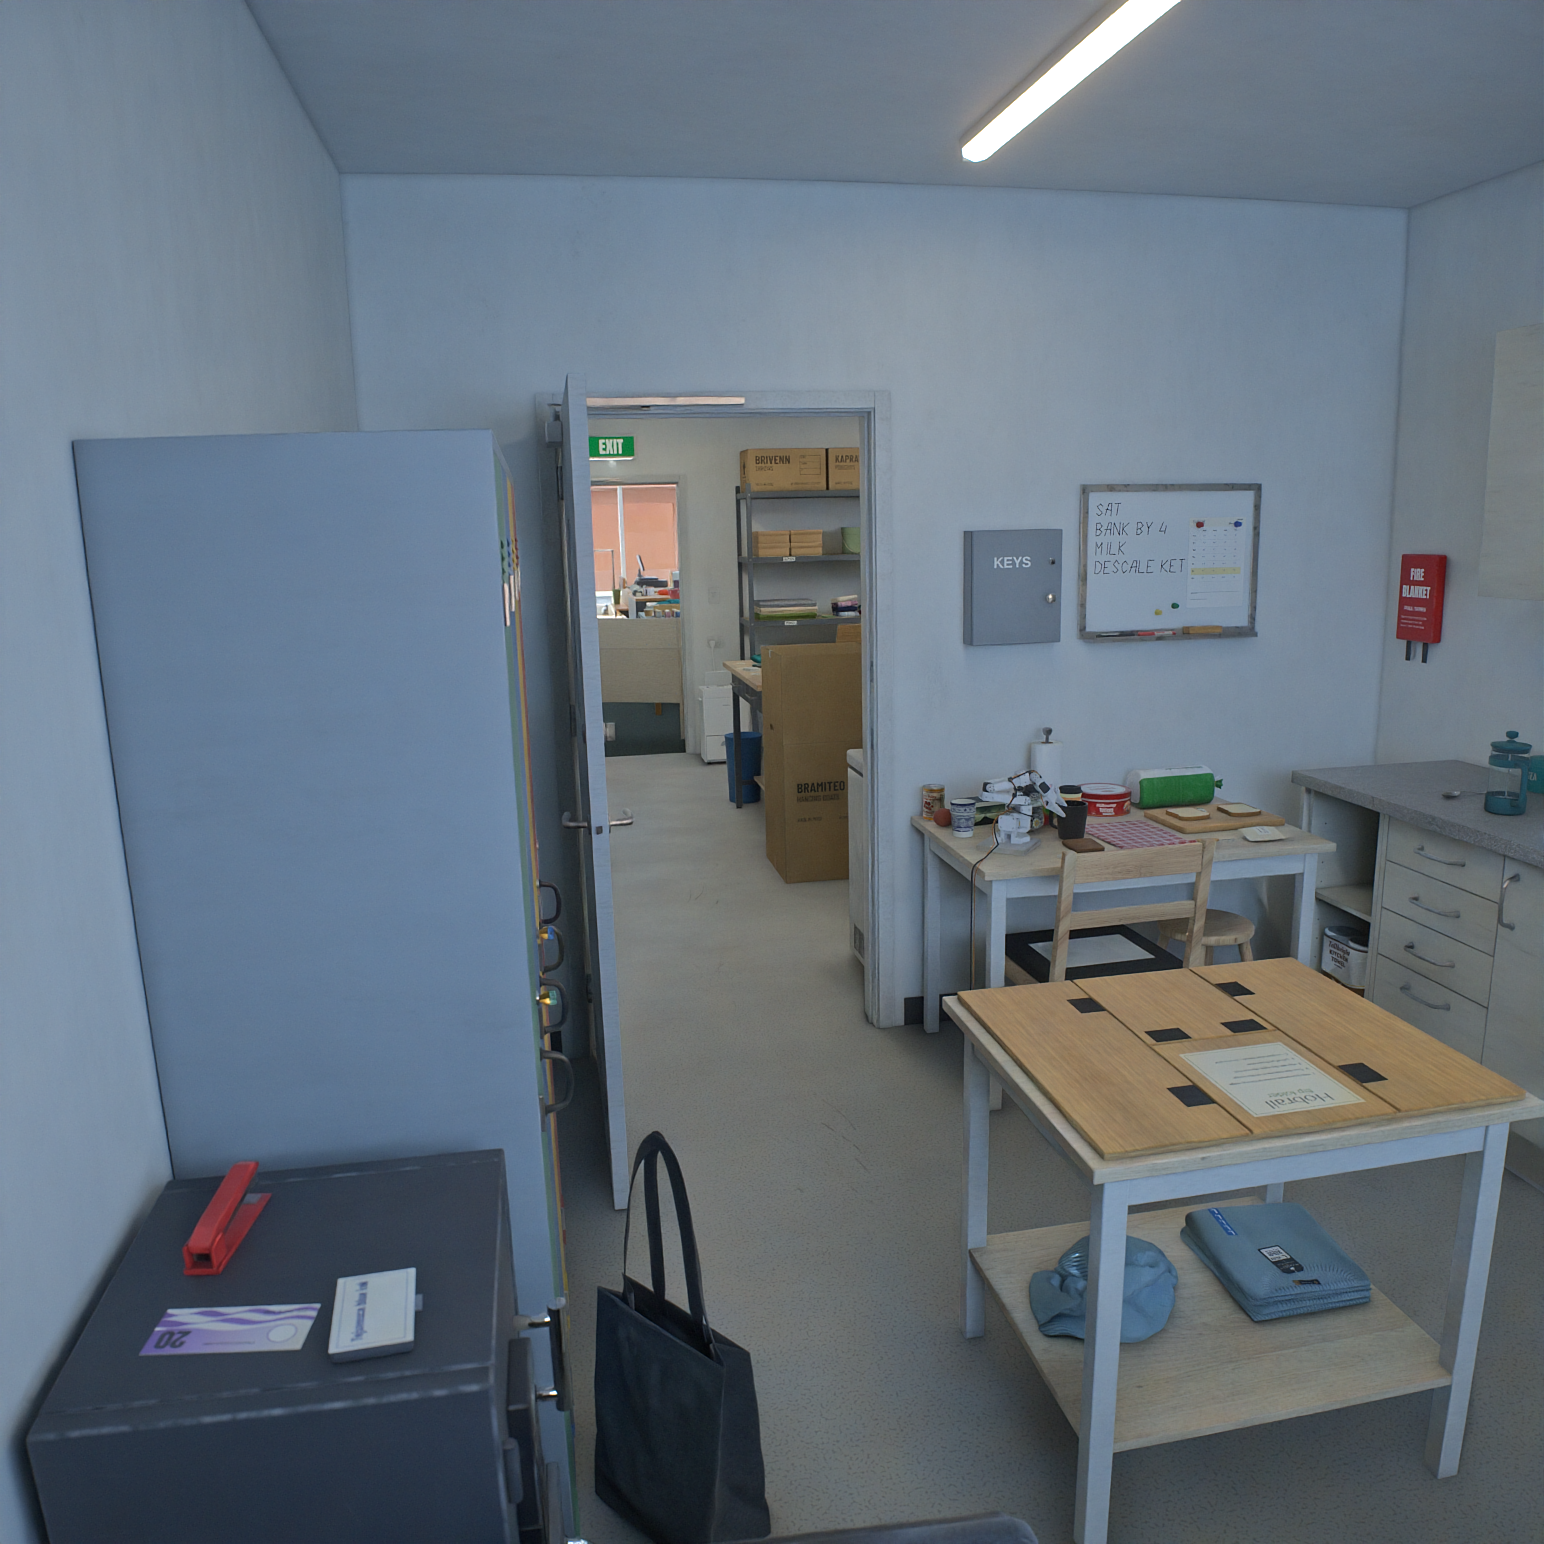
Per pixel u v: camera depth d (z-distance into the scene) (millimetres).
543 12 2308
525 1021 1496
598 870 2846
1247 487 3964
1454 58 2580
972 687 3944
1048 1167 3192
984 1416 2287
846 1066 3835
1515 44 2490
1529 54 2544
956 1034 4054
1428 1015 3270
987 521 3842
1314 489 4030
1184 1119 1862
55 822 1184
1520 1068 2945
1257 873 3529
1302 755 4223
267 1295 1127
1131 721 4074
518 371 3492
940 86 2772
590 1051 3940
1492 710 3707
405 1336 1046
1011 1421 2271
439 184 3350
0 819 1062
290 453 1316
